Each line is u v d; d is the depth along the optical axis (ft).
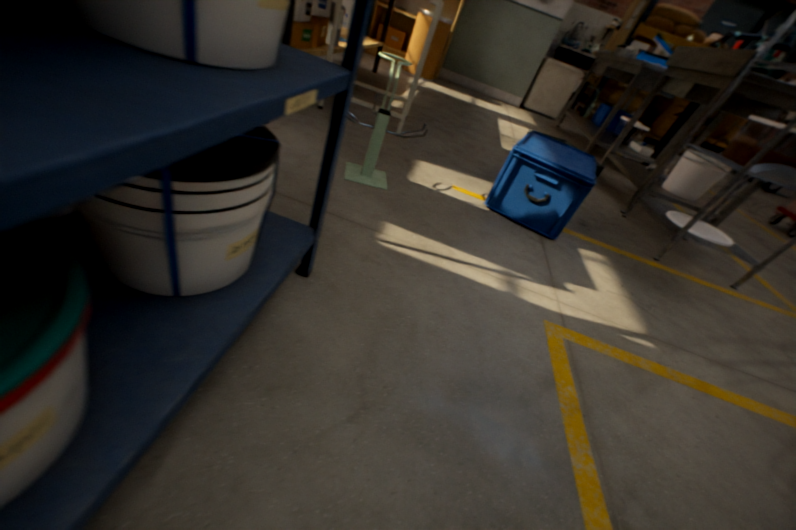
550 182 5.500
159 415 1.668
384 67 14.187
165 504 1.827
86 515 1.383
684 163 8.020
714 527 2.676
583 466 2.724
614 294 5.044
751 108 7.884
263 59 1.723
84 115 0.932
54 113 0.896
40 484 1.380
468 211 5.756
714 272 6.947
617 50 12.662
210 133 1.194
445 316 3.597
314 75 2.009
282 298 3.135
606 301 4.819
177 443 2.044
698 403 3.722
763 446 3.513
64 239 2.296
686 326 4.935
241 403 2.324
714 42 11.407
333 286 3.449
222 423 2.196
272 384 2.489
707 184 7.908
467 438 2.614
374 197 5.154
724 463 3.190
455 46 15.851
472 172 7.333
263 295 2.427
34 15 1.373
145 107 1.073
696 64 7.738
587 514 2.445
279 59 2.054
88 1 1.360
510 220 5.986
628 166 9.356
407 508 2.137
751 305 6.181
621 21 19.887
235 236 2.115
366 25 2.269
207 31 1.461
